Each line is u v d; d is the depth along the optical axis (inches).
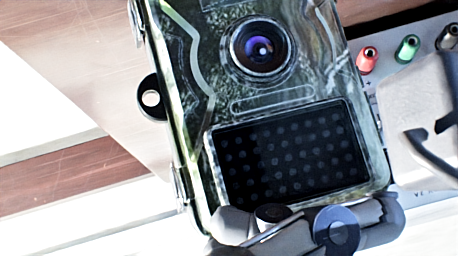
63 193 33.08
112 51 16.52
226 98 11.43
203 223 11.19
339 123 11.46
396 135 6.10
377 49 19.19
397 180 6.10
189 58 11.66
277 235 8.22
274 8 11.94
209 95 11.49
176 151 11.62
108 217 33.50
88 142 33.54
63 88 17.88
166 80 11.62
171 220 32.55
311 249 8.08
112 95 19.31
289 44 11.53
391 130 6.16
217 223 10.01
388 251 31.95
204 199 11.06
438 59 5.76
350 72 11.88
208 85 11.48
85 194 33.39
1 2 13.13
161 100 11.89
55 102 35.08
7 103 35.29
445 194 18.17
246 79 11.40
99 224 33.47
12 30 14.26
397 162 6.09
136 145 24.75
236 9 11.85
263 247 8.01
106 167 33.17
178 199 11.67
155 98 20.53
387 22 19.85
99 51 16.32
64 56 16.07
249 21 11.57
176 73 11.55
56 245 33.43
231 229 9.94
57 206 33.86
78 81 17.70
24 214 33.80
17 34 14.48
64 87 17.83
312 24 12.03
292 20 11.93
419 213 20.82
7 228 33.84
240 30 11.55
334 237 8.20
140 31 12.38
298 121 11.40
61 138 34.62
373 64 18.28
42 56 15.77
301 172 11.17
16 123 35.01
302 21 11.96
